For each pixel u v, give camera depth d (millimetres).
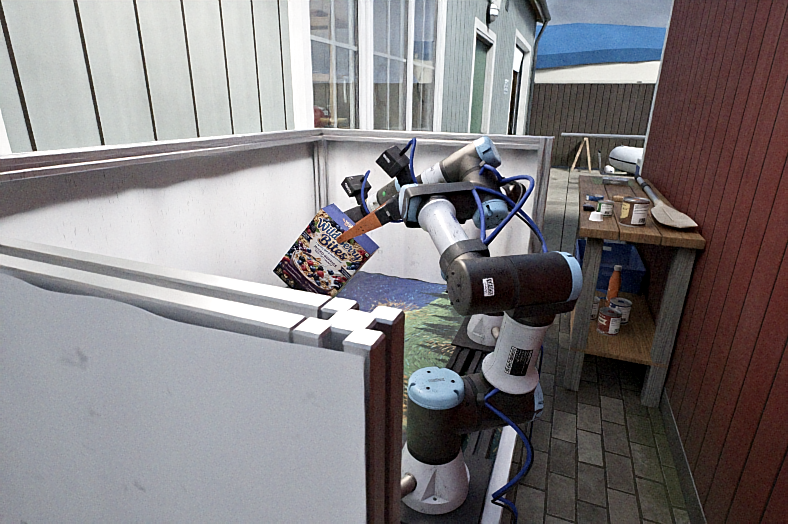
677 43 2947
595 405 2170
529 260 595
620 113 9536
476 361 1151
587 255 2052
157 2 1149
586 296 2110
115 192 1005
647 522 1562
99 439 261
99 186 970
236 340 196
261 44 1540
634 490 1693
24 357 275
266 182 1495
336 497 209
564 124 9984
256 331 208
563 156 10188
